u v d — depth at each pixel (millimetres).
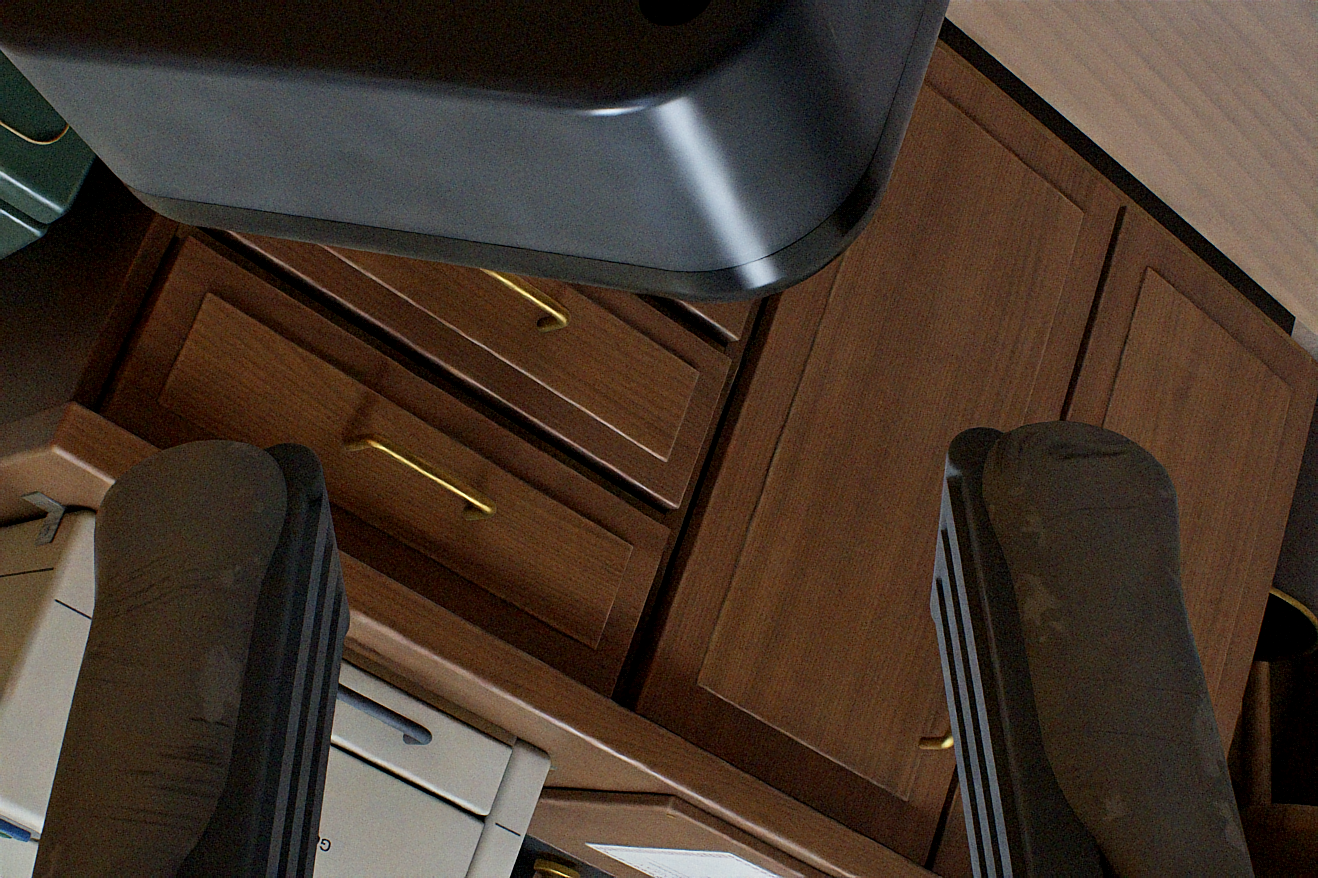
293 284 1719
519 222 175
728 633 1587
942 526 130
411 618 1414
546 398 1516
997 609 118
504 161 166
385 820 1479
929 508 1716
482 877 1518
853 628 1658
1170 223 2020
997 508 122
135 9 173
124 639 117
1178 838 107
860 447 1679
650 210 165
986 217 1784
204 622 117
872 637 1669
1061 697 112
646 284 177
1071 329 1837
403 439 1442
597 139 157
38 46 176
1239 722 2716
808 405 1651
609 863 1839
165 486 124
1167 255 1922
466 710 1529
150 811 108
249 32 167
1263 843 2313
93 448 1294
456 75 158
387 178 175
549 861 1888
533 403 1509
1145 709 112
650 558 1555
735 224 167
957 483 126
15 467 1349
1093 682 113
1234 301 1973
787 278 174
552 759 1584
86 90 179
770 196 165
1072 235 1845
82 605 1362
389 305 1448
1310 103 299
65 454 1284
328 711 128
